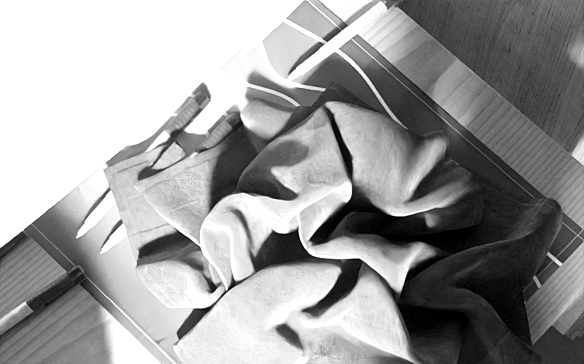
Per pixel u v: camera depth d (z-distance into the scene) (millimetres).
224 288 701
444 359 682
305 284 710
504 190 770
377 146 748
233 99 787
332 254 692
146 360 717
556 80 997
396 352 689
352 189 750
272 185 731
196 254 720
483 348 725
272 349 696
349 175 726
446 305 714
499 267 727
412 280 723
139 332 722
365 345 724
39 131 323
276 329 702
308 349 719
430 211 750
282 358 700
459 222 745
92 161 336
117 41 335
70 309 726
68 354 715
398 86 798
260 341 692
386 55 807
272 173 707
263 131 750
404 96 795
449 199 737
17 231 332
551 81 1006
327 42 797
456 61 809
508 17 978
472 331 730
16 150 321
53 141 323
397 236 746
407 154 726
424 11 1098
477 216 750
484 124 792
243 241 691
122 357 717
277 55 801
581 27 900
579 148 1065
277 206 683
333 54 804
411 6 1112
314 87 794
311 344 722
